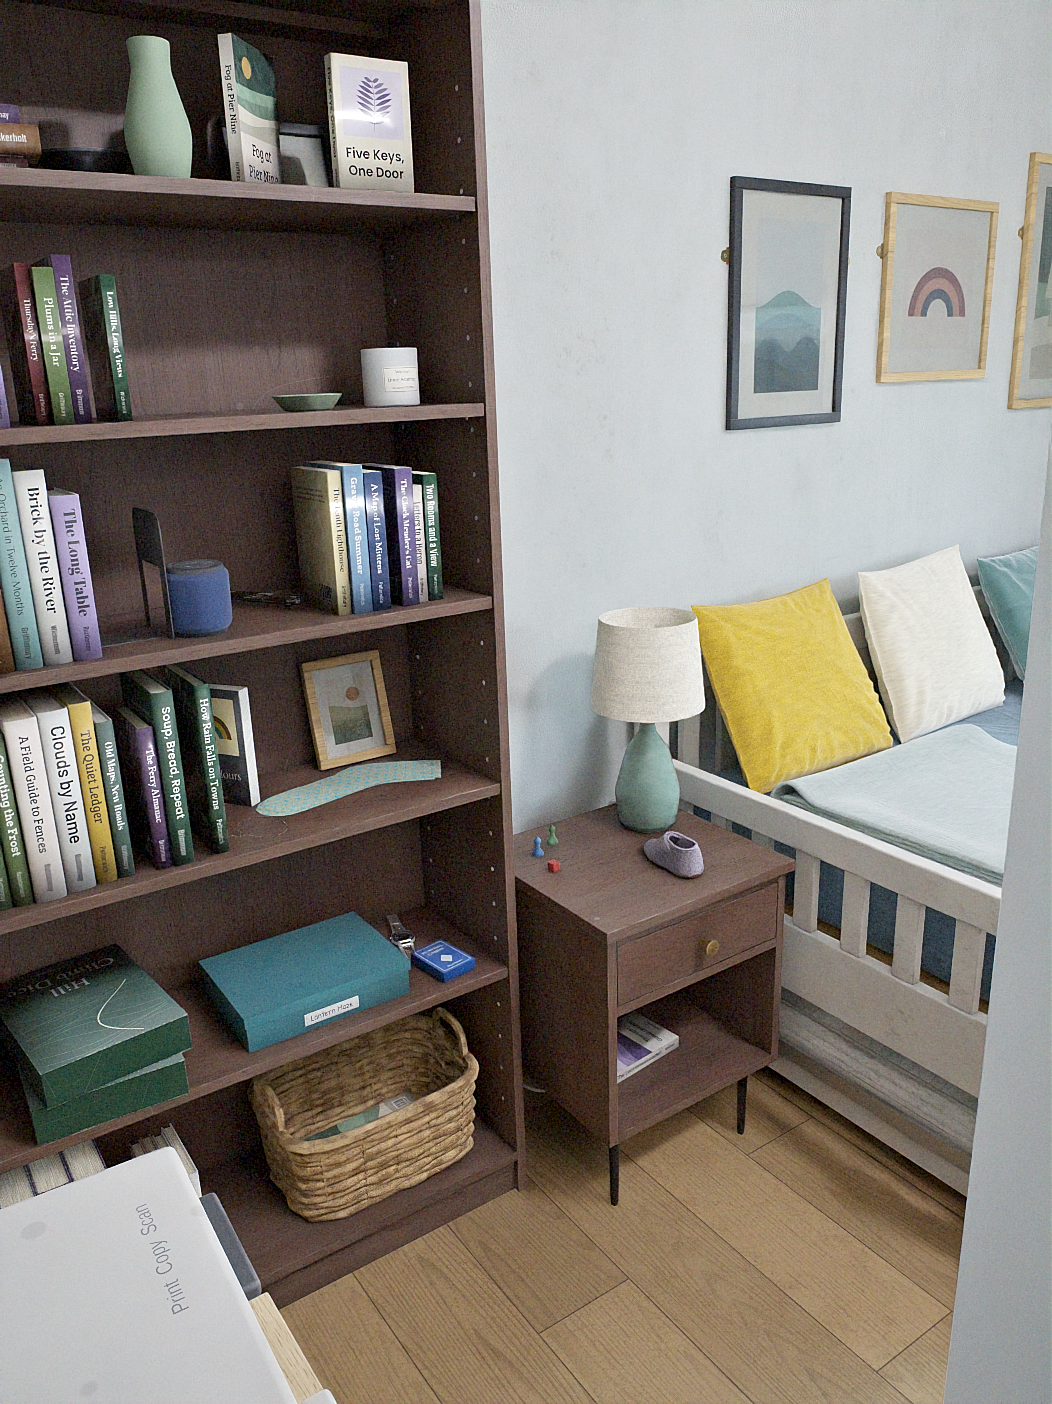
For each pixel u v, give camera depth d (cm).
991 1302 32.4
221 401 160.0
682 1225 183.9
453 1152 186.4
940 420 260.6
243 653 170.9
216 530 164.0
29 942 161.9
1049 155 259.2
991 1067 30.8
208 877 176.1
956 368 258.4
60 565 128.0
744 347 218.5
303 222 150.0
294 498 156.8
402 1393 154.9
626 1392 153.9
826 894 196.5
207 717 142.5
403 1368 158.9
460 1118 185.8
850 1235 180.4
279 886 183.9
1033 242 264.5
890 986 180.2
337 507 147.7
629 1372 157.0
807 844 189.6
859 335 238.0
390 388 151.4
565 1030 183.0
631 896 176.3
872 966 183.0
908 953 176.3
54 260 121.3
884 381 243.6
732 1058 197.6
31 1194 143.7
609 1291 171.1
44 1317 49.2
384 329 172.0
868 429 246.6
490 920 181.6
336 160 140.3
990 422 272.1
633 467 210.3
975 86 241.2
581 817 208.2
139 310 150.7
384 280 169.7
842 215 225.2
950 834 187.0
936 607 246.8
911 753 222.8
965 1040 169.4
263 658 173.0
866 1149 200.2
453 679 176.1
